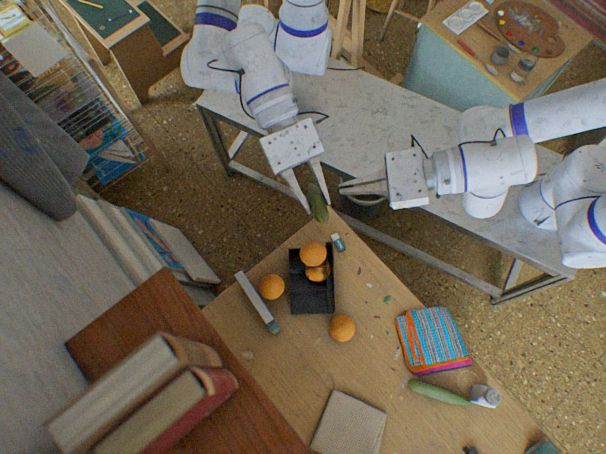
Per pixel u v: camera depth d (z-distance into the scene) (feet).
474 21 5.163
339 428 3.558
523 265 6.749
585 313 6.505
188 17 8.376
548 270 4.732
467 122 3.355
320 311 3.902
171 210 7.052
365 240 6.884
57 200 3.664
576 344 6.356
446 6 5.255
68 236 3.867
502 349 6.333
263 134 5.190
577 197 4.020
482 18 5.194
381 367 3.754
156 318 2.275
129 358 1.496
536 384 6.174
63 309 2.571
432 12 5.224
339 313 3.907
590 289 6.625
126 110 5.575
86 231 4.670
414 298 3.952
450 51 5.185
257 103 2.838
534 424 3.605
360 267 4.047
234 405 2.135
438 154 2.911
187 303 2.301
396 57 8.063
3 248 2.444
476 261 6.771
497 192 2.983
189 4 8.483
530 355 6.305
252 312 3.910
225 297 3.955
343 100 5.346
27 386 1.700
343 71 5.489
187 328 2.258
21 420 1.524
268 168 7.304
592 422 6.010
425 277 6.686
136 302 2.303
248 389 2.160
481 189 2.921
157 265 5.248
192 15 8.392
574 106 2.916
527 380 6.192
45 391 1.785
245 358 3.779
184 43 7.310
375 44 8.162
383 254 6.808
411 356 3.752
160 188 7.182
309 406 3.651
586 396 6.121
